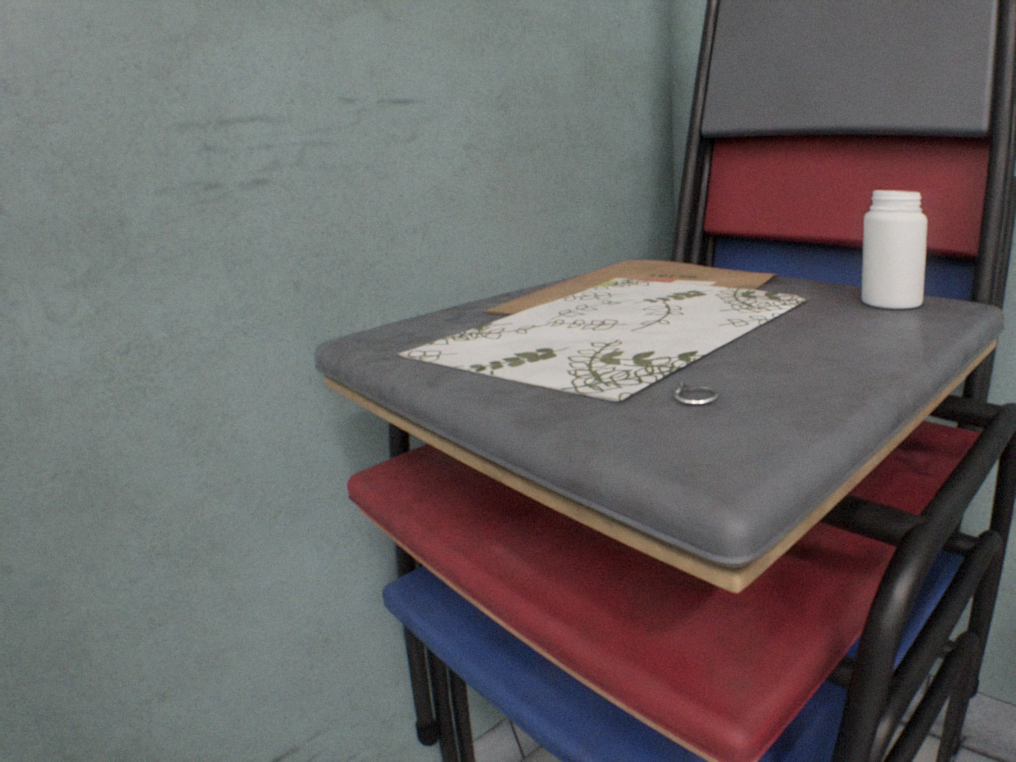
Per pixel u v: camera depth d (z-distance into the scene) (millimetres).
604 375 325
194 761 420
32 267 282
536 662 421
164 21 316
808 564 355
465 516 402
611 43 698
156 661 393
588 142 710
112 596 360
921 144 555
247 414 454
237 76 381
